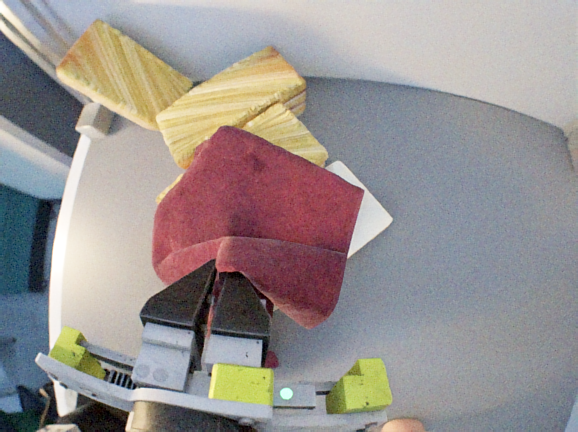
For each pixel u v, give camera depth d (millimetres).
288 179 194
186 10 192
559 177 234
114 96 210
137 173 280
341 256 174
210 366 93
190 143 221
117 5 168
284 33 225
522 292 212
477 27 164
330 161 262
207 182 196
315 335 227
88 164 293
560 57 141
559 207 226
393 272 233
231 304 118
